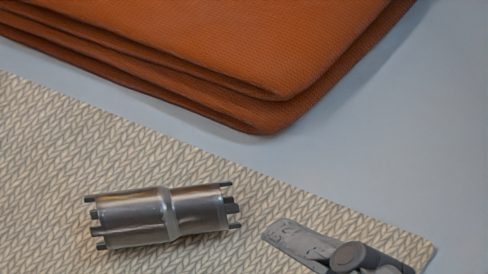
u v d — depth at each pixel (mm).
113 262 509
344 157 528
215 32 514
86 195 496
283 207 516
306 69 507
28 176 528
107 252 511
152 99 545
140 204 486
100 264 509
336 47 513
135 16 519
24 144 535
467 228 511
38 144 534
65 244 513
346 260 376
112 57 534
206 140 535
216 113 535
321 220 512
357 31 518
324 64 511
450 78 542
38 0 526
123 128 535
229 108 520
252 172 523
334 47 512
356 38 519
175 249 510
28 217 519
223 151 533
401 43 551
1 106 543
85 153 531
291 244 402
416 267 501
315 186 523
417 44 551
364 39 537
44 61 557
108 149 531
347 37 516
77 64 550
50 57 557
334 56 513
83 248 512
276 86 503
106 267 508
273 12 519
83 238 514
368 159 527
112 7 521
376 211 517
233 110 520
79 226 517
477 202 516
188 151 529
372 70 546
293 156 530
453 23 554
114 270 507
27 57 558
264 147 532
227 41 512
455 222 513
